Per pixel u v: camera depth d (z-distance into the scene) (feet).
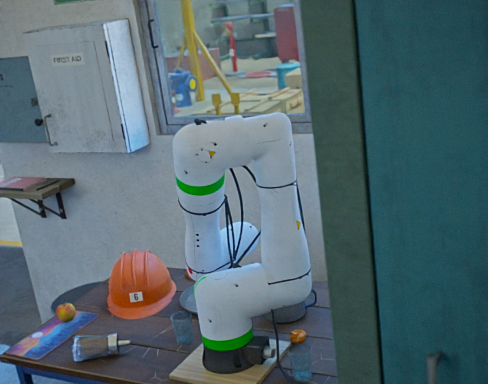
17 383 10.977
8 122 9.931
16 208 10.960
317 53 2.646
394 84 2.562
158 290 7.478
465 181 2.571
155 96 9.144
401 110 2.585
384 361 3.009
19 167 10.607
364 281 2.905
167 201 9.548
